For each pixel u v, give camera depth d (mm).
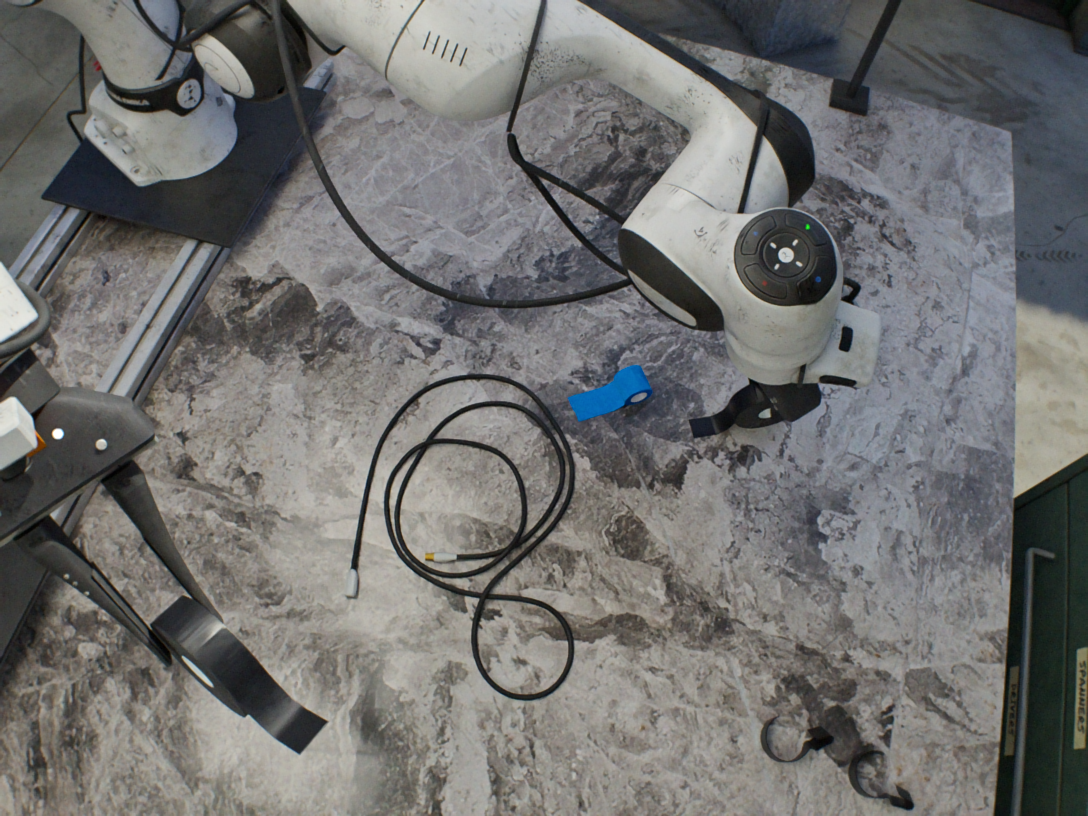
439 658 792
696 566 847
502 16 533
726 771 755
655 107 618
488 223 1038
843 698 791
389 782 737
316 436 892
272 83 600
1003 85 2463
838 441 921
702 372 953
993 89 2449
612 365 951
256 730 751
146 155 951
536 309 981
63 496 406
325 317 962
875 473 905
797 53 2459
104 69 859
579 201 1062
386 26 530
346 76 1151
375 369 934
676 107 597
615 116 1137
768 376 645
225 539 834
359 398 916
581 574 837
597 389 935
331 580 821
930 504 891
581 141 1112
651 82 581
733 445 912
